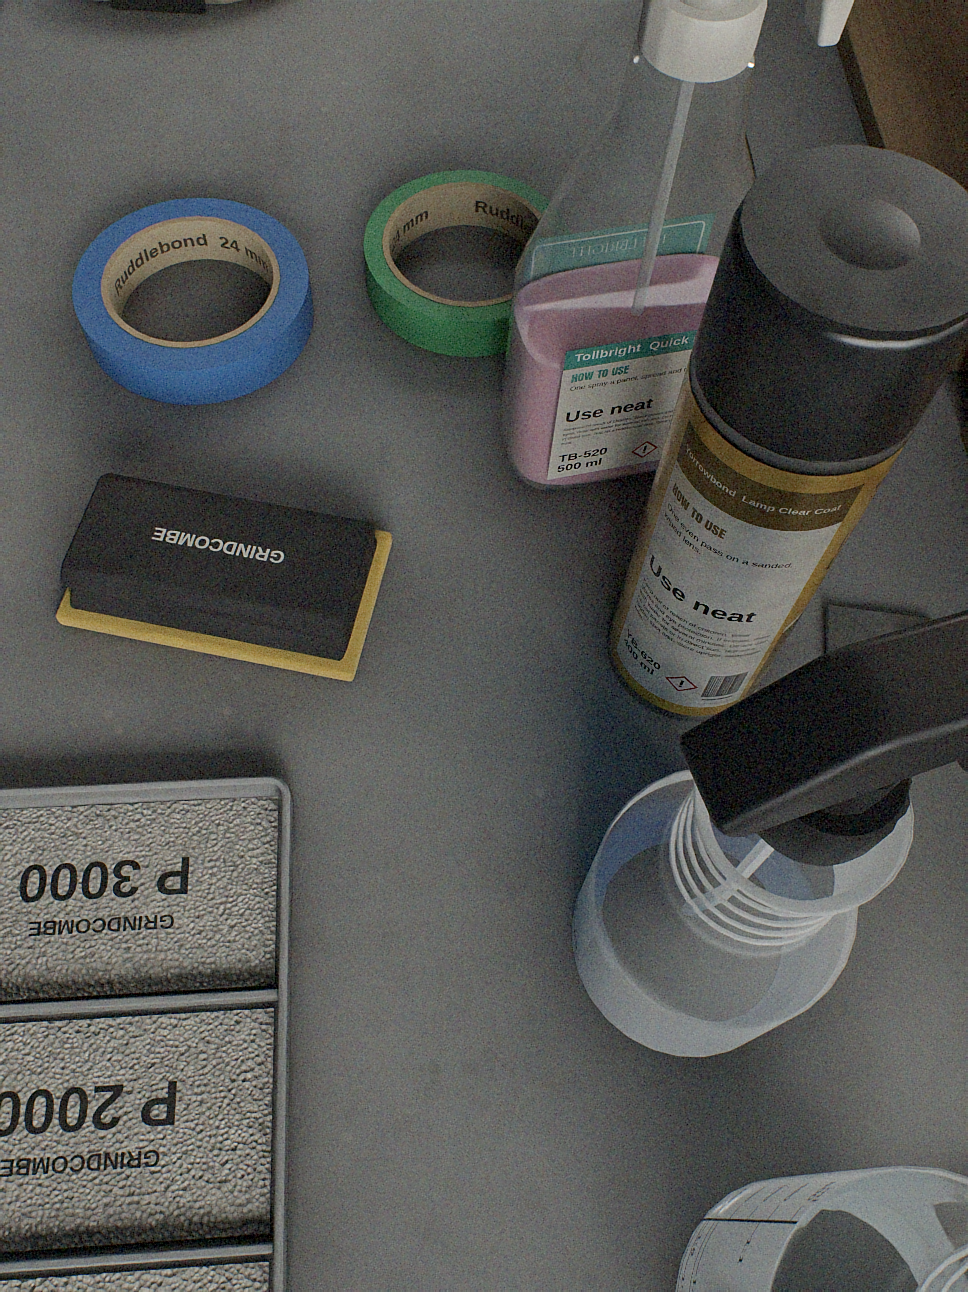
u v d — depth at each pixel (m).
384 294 0.519
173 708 0.443
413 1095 0.382
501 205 0.553
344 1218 0.364
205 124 0.597
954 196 0.273
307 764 0.435
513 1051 0.389
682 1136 0.379
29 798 0.415
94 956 0.394
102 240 0.524
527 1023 0.394
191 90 0.609
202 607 0.435
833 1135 0.380
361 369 0.525
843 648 0.210
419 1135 0.376
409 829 0.424
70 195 0.570
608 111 0.612
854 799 0.233
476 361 0.529
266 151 0.589
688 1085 0.386
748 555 0.337
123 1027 0.384
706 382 0.299
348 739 0.440
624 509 0.494
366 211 0.571
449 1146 0.375
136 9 0.636
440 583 0.473
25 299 0.537
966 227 0.268
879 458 0.298
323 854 0.419
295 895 0.411
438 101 0.611
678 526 0.348
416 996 0.396
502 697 0.450
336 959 0.401
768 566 0.340
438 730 0.443
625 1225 0.366
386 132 0.599
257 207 0.570
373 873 0.416
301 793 0.429
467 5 0.650
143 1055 0.380
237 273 0.549
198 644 0.447
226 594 0.433
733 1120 0.381
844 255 0.262
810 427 0.282
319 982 0.398
